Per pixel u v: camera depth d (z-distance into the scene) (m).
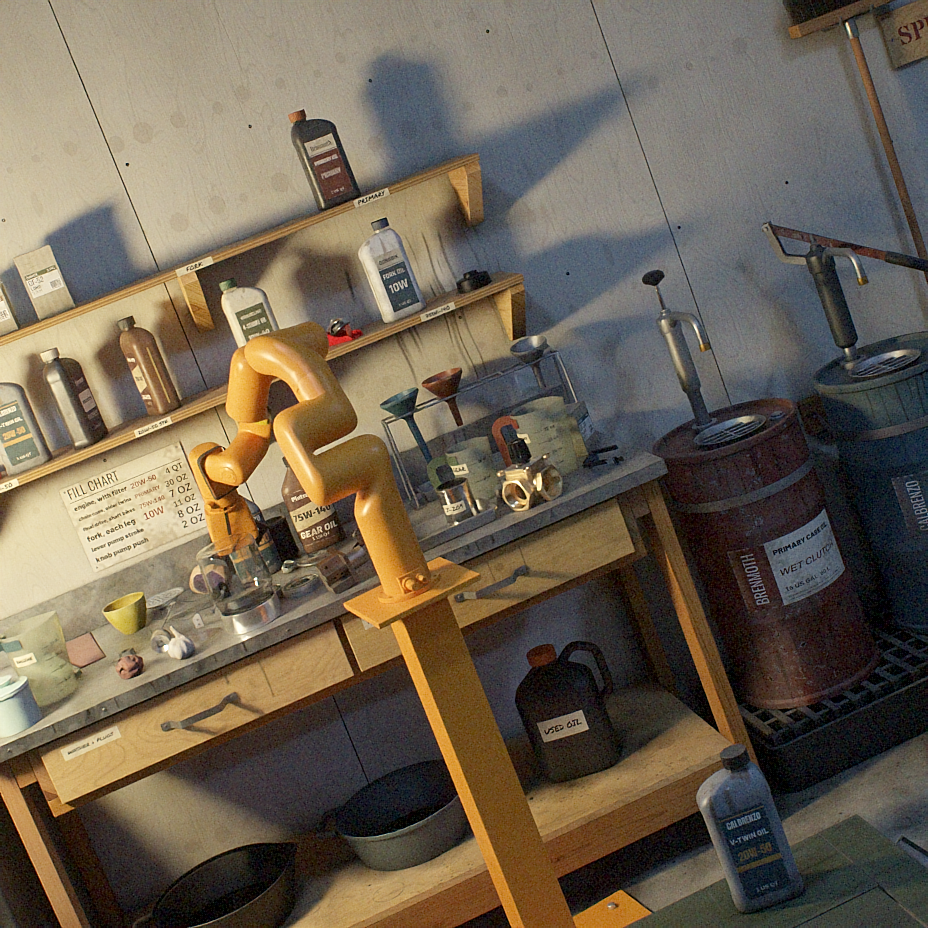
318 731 3.910
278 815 3.910
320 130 3.601
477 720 3.042
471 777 3.043
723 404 4.056
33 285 3.505
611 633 4.053
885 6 4.042
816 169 4.046
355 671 3.322
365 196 3.592
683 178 3.971
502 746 3.063
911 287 4.137
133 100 3.663
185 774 3.849
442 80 3.814
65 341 3.684
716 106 3.971
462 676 3.028
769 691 3.773
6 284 3.642
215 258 3.534
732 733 3.525
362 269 3.818
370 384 3.851
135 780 3.245
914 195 4.112
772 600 3.689
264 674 3.264
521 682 3.697
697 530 3.736
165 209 3.703
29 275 3.501
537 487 3.378
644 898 3.475
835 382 3.861
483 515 3.392
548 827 3.477
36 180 3.633
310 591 3.395
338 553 3.322
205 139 3.707
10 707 3.174
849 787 3.610
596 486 3.375
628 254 3.960
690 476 3.680
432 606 3.000
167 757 3.238
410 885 3.452
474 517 3.380
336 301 3.813
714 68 3.960
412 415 3.759
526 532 3.339
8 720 3.177
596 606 4.036
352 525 3.819
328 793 3.932
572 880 3.661
